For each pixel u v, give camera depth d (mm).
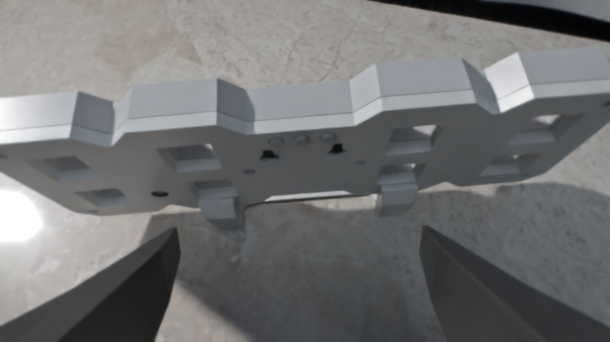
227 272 217
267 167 177
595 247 212
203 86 149
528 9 519
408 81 145
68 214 243
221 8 345
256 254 222
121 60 316
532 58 147
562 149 182
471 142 168
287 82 292
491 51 298
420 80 145
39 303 213
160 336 201
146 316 103
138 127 142
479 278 92
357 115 149
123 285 91
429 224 225
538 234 218
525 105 143
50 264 225
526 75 144
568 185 233
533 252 213
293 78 294
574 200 228
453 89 143
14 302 214
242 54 311
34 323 76
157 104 146
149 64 312
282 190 204
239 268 218
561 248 213
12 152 149
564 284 203
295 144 159
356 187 208
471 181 212
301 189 205
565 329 74
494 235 219
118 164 164
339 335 196
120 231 234
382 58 300
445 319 108
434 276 113
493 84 152
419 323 197
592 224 219
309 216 233
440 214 228
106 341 86
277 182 194
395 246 220
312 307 204
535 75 144
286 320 202
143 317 101
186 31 331
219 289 212
